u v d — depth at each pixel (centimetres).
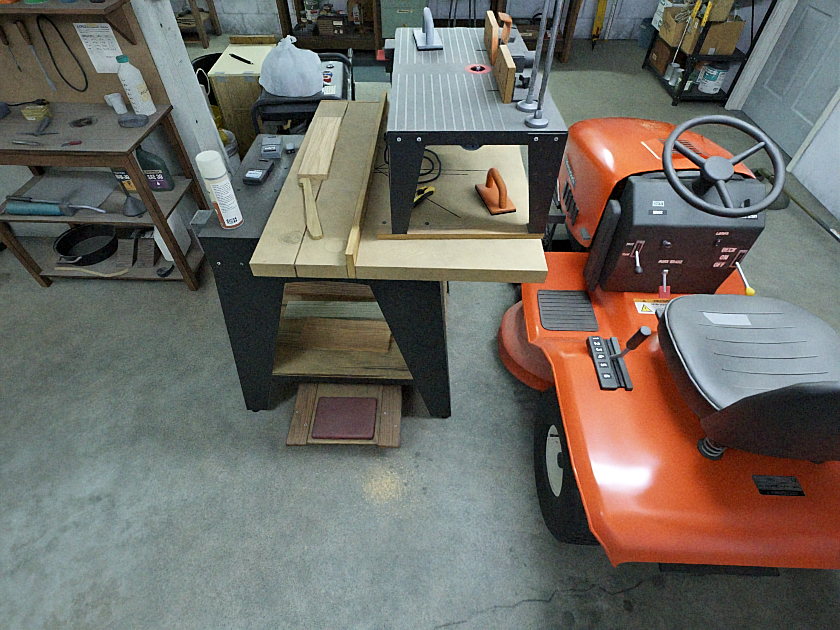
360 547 153.5
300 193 135.5
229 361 206.3
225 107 283.1
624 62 466.2
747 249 150.7
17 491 166.1
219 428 183.5
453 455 175.9
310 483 168.3
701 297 128.9
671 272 159.9
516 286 240.2
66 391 195.3
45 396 193.6
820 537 103.5
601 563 150.3
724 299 128.8
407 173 106.0
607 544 106.1
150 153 211.2
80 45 188.8
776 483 109.8
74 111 201.1
